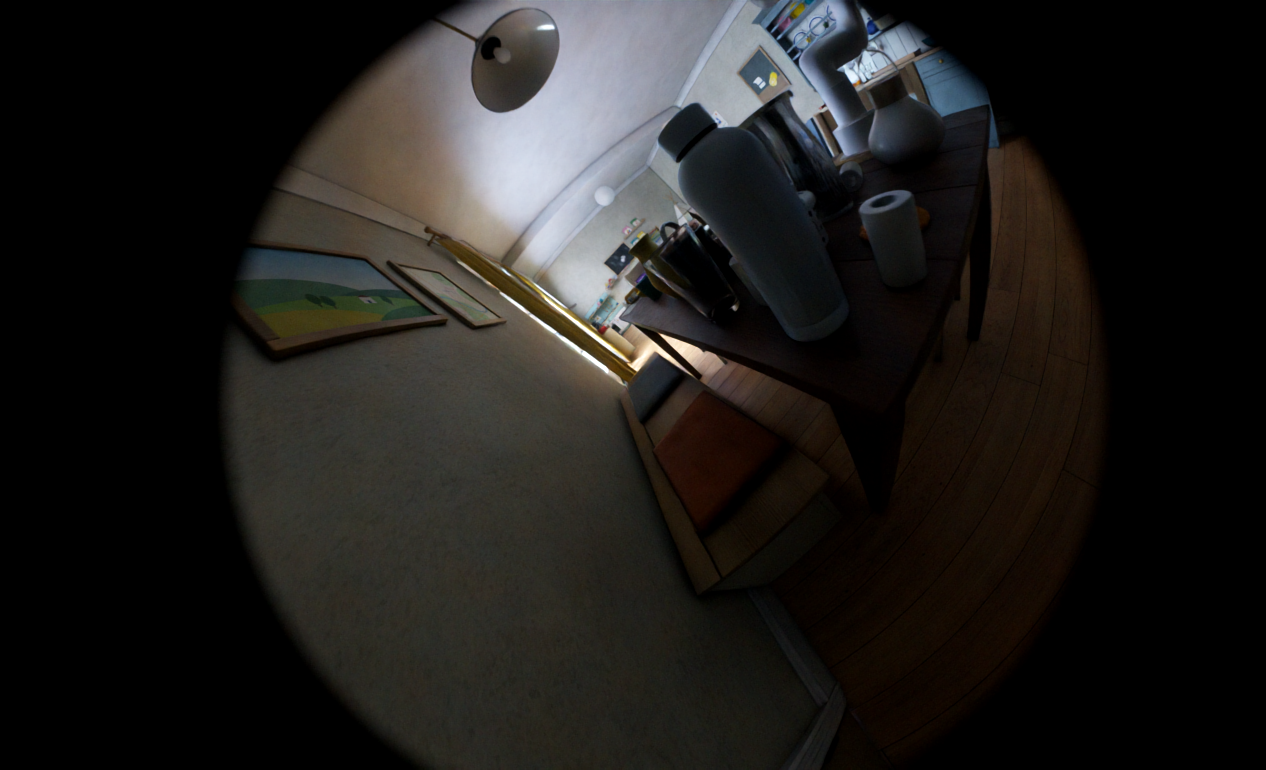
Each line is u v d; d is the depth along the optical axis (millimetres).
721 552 418
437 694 61
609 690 158
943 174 114
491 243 1949
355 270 293
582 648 194
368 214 483
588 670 171
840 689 261
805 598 511
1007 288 334
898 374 114
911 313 120
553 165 1699
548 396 769
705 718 161
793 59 768
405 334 374
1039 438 194
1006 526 203
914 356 109
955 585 240
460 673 90
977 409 376
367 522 125
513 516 306
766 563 460
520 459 426
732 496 458
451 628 120
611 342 3387
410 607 105
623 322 5036
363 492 139
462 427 359
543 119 1014
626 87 1212
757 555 409
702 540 477
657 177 4099
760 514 411
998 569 174
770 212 111
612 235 4437
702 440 616
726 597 467
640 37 650
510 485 353
